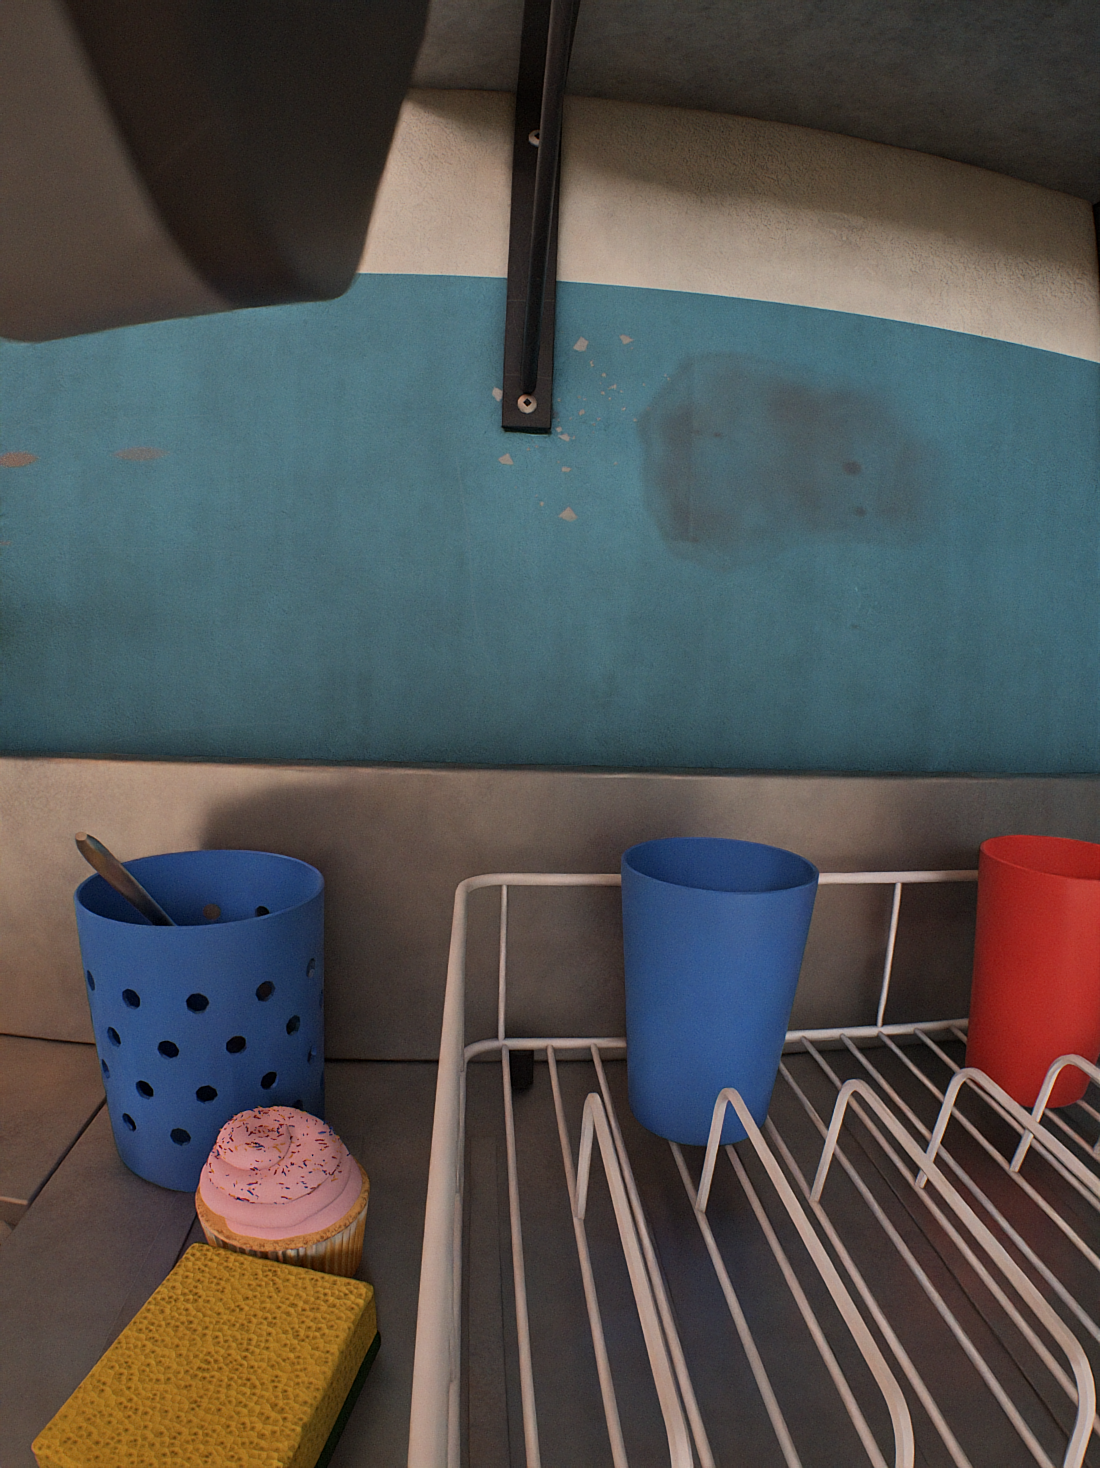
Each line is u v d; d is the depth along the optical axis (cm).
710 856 36.4
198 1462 14.9
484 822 40.1
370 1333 21.7
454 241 38.3
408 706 41.3
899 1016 43.5
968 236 40.2
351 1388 20.1
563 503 40.6
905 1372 19.3
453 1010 24.4
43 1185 28.5
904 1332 23.2
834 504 41.7
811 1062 42.4
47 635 39.3
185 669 40.1
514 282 38.3
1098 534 43.1
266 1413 16.8
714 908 28.8
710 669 42.3
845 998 43.0
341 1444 18.8
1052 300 41.0
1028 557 42.9
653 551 41.2
